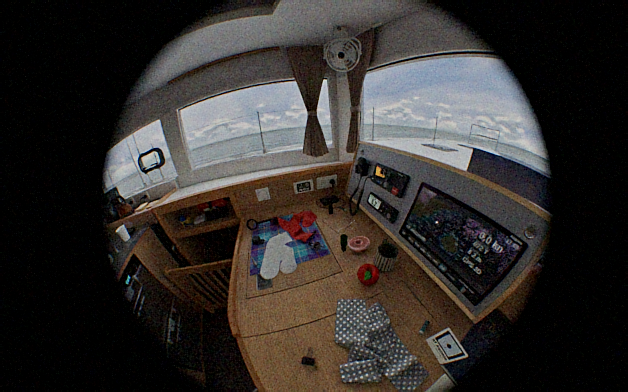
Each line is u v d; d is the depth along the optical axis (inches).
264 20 13.75
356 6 11.93
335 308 15.50
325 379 8.32
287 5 11.04
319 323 13.89
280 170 39.71
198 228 30.96
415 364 8.19
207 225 31.83
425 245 16.85
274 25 15.93
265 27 15.92
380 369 8.58
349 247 23.96
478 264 10.10
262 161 40.47
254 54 24.97
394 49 18.16
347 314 14.63
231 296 15.63
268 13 12.26
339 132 40.27
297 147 83.69
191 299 30.12
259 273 20.11
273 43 22.54
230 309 13.96
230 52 21.11
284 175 33.62
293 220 32.03
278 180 34.26
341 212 34.09
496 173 21.22
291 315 14.74
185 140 32.49
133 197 27.18
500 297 7.01
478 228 10.68
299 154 41.68
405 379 7.08
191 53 14.77
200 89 25.68
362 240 24.42
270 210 36.42
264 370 8.68
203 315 32.92
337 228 29.18
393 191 22.04
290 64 27.47
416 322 12.36
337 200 37.91
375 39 19.80
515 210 7.33
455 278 12.27
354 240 24.76
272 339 11.93
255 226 30.69
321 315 14.77
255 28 15.41
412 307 14.14
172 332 15.77
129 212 22.54
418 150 66.22
